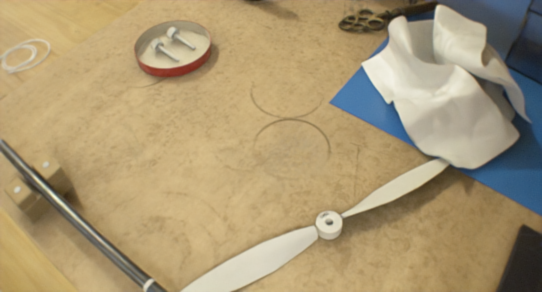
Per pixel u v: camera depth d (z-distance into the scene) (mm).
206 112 391
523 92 411
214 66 431
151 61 435
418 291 284
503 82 332
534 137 372
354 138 372
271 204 330
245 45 453
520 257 289
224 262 299
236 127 379
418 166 353
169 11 496
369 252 304
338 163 355
